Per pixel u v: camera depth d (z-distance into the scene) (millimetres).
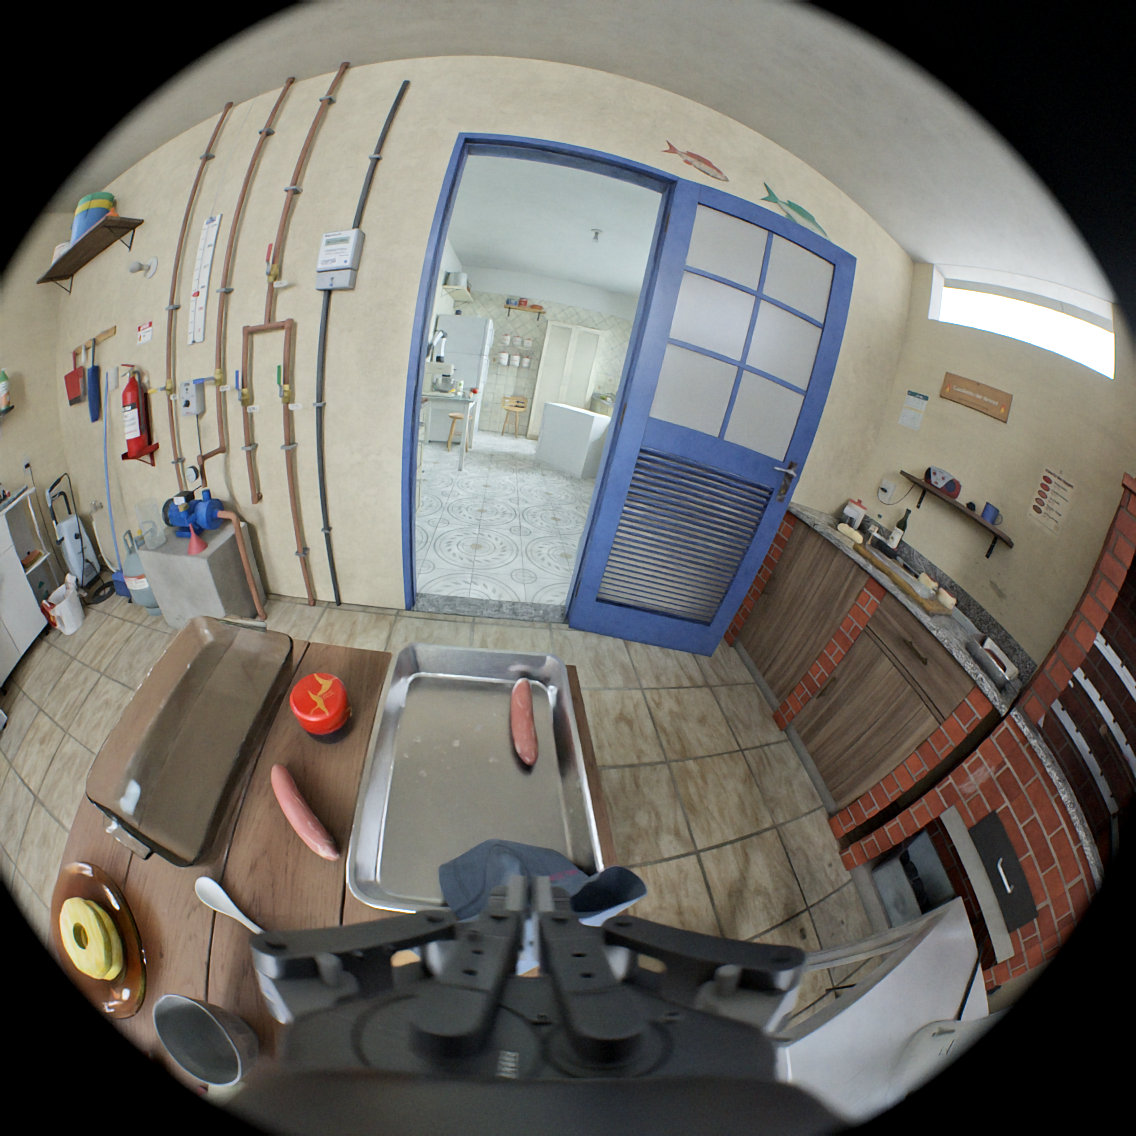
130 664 833
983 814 337
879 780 806
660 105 481
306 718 300
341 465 1248
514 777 368
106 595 1008
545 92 451
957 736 551
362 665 455
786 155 553
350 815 281
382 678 446
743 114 420
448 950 59
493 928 66
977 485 797
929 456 1059
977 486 798
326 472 1251
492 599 1887
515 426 5576
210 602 1058
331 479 1272
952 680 625
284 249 697
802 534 1422
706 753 1268
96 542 1063
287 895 182
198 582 999
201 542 980
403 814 299
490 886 195
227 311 762
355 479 1291
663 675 1628
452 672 473
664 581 1760
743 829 975
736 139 552
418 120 478
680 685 1587
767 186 684
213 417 993
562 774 376
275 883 187
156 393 820
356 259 787
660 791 1106
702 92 369
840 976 382
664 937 59
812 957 308
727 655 1834
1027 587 545
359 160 545
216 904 131
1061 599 360
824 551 1284
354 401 1120
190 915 104
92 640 771
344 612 1557
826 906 652
